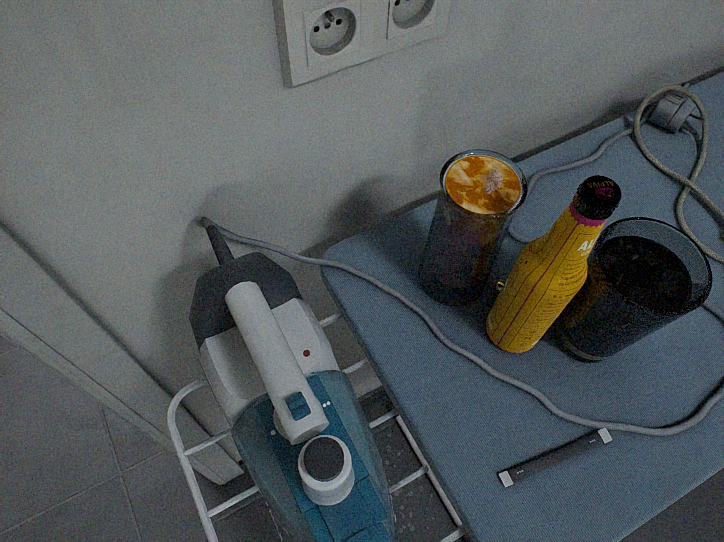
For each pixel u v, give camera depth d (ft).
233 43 1.245
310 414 1.235
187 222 1.655
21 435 4.392
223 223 1.745
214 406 2.956
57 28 1.033
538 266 1.359
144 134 1.323
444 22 1.479
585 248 1.252
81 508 4.124
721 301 1.849
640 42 2.133
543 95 2.089
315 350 1.562
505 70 1.841
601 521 1.496
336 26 1.348
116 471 4.262
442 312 1.814
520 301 1.473
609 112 2.489
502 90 1.926
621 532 1.484
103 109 1.215
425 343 1.756
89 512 4.110
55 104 1.150
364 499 1.362
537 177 2.092
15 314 1.544
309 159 1.704
